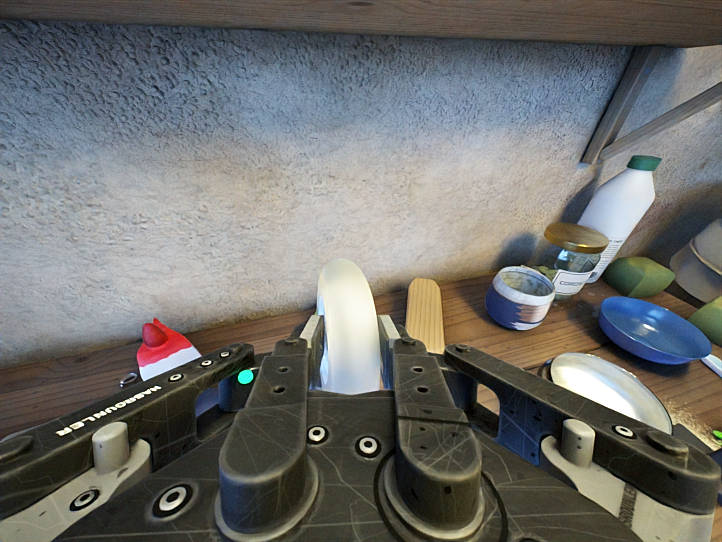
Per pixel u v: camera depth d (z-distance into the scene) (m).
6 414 0.331
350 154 0.356
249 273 0.445
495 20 0.223
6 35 0.221
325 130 0.330
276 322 0.459
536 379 0.071
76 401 0.344
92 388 0.359
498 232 0.547
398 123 0.350
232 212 0.358
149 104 0.271
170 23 0.229
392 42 0.297
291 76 0.290
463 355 0.086
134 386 0.065
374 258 0.502
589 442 0.051
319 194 0.377
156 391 0.063
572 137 0.441
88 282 0.369
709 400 0.343
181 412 0.065
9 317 0.371
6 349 0.400
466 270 0.592
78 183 0.292
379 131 0.349
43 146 0.267
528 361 0.392
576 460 0.052
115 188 0.304
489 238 0.549
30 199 0.289
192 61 0.261
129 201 0.316
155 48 0.249
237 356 0.082
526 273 0.450
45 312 0.379
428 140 0.375
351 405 0.060
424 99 0.342
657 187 0.596
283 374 0.062
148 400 0.059
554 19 0.220
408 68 0.316
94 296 0.382
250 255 0.423
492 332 0.438
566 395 0.064
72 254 0.340
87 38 0.234
